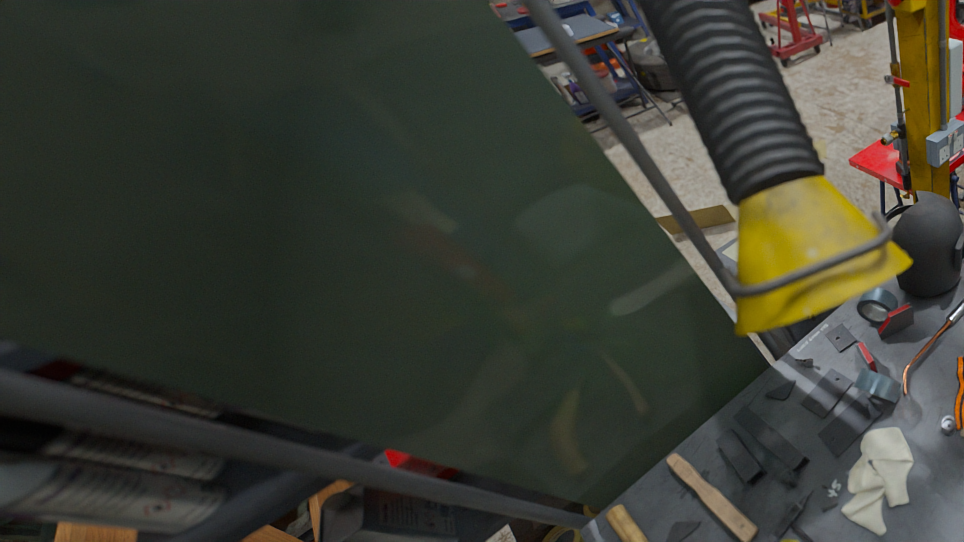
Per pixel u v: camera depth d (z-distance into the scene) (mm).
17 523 1400
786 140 546
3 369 411
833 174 3156
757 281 525
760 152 535
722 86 542
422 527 819
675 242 2723
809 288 507
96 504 520
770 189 576
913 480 888
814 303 502
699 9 546
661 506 877
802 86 4211
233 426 694
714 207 2628
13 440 501
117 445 565
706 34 540
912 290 1176
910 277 1119
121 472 543
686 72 552
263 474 638
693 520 857
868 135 3513
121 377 625
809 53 4788
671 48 558
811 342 1133
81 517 516
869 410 991
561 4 3339
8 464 473
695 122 563
